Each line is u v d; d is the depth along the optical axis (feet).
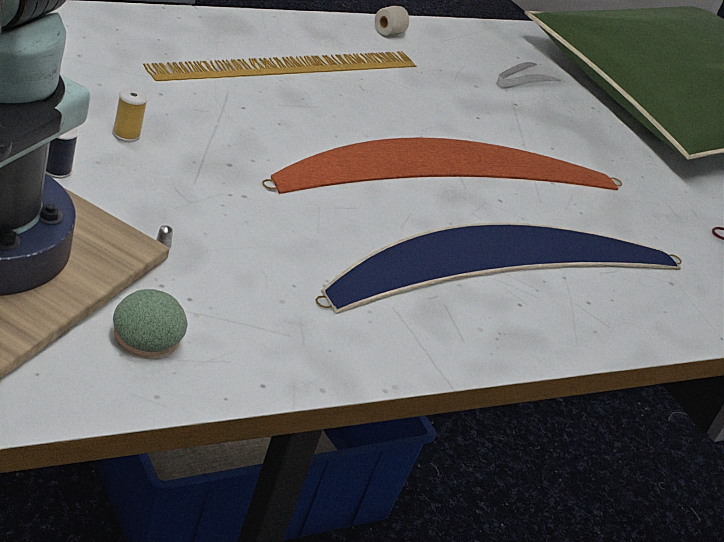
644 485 7.923
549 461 7.862
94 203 4.429
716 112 5.869
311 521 6.742
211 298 4.183
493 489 7.525
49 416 3.567
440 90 5.851
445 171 5.239
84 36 5.355
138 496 6.198
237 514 6.380
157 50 5.430
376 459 6.610
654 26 6.295
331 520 6.827
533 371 4.338
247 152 4.969
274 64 5.599
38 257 3.821
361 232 4.735
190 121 5.039
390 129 5.428
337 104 5.478
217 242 4.441
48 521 6.454
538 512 7.472
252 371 3.949
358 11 12.425
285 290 4.326
